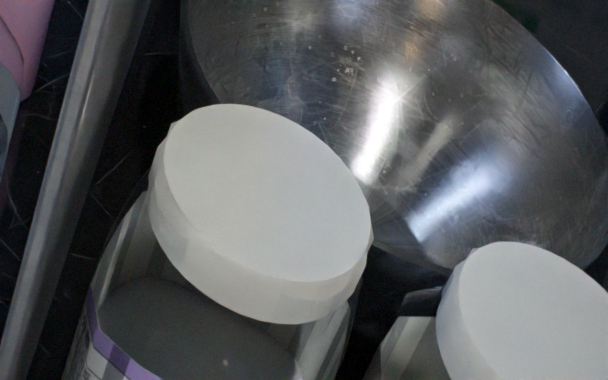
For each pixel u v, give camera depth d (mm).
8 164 607
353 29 711
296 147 414
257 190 391
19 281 352
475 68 707
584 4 986
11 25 600
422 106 716
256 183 393
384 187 707
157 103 686
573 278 425
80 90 314
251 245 372
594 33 957
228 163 395
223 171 391
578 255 605
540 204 668
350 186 411
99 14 302
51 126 638
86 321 401
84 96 316
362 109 714
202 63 643
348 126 711
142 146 656
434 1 705
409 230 693
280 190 396
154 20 739
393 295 526
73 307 561
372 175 708
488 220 682
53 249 393
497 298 401
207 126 403
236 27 668
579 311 414
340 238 391
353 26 711
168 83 702
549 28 933
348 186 411
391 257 508
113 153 643
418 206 700
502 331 391
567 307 413
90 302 399
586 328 409
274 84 691
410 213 700
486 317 393
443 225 690
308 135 422
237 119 412
